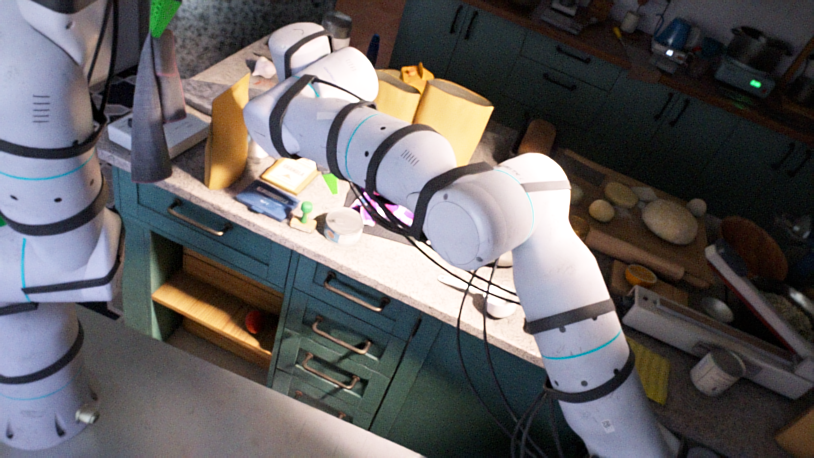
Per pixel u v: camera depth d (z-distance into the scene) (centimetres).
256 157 139.9
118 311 199.9
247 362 186.9
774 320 120.4
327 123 76.6
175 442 96.0
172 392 102.2
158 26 90.4
